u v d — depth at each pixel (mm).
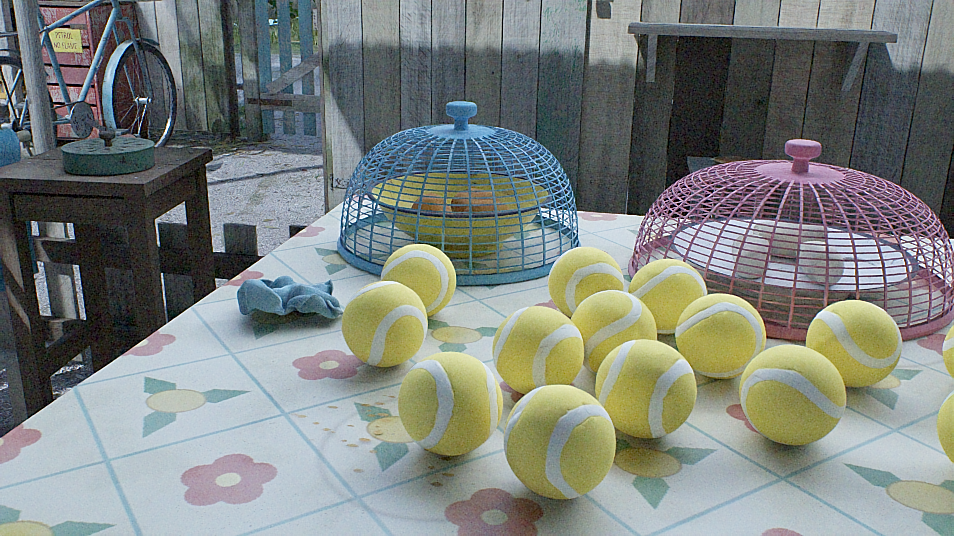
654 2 3008
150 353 709
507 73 3171
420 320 671
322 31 3310
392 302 660
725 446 588
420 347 729
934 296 866
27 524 492
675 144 3145
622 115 3153
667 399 561
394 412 622
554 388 515
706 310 658
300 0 5134
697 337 654
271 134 5751
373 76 3282
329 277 887
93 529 489
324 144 3459
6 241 1663
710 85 3055
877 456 579
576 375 635
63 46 4964
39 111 3786
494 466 558
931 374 699
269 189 4352
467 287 866
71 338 1891
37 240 2292
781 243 932
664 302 728
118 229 2266
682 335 667
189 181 1830
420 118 3295
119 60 4651
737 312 652
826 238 755
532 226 1074
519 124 3222
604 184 3247
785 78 2996
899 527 504
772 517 511
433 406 533
